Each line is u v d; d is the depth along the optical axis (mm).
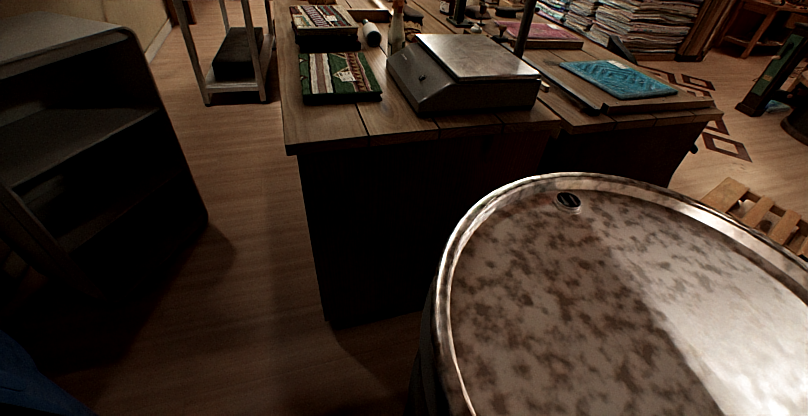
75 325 1192
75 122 1113
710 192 1988
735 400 374
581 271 500
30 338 1140
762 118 3246
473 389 365
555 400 362
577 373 386
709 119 1123
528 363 391
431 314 403
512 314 438
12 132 1043
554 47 1449
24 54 815
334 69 961
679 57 4341
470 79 799
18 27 947
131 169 1373
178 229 1494
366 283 1148
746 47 4857
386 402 1115
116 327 1204
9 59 790
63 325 1187
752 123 3124
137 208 1563
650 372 393
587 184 642
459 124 836
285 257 1513
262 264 1474
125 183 1309
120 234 1442
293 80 944
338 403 1099
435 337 380
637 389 377
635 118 1013
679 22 4029
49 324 1183
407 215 996
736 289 498
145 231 1467
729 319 456
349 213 920
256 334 1243
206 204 1707
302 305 1349
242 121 2314
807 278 505
